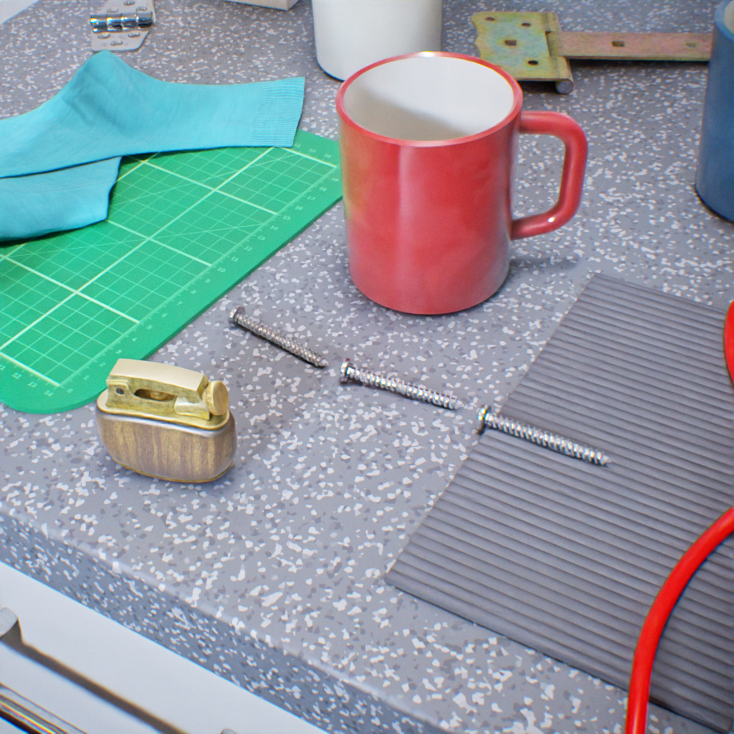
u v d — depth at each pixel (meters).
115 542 0.472
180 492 0.490
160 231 0.624
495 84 0.547
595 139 0.663
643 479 0.472
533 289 0.570
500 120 0.552
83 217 0.625
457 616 0.434
